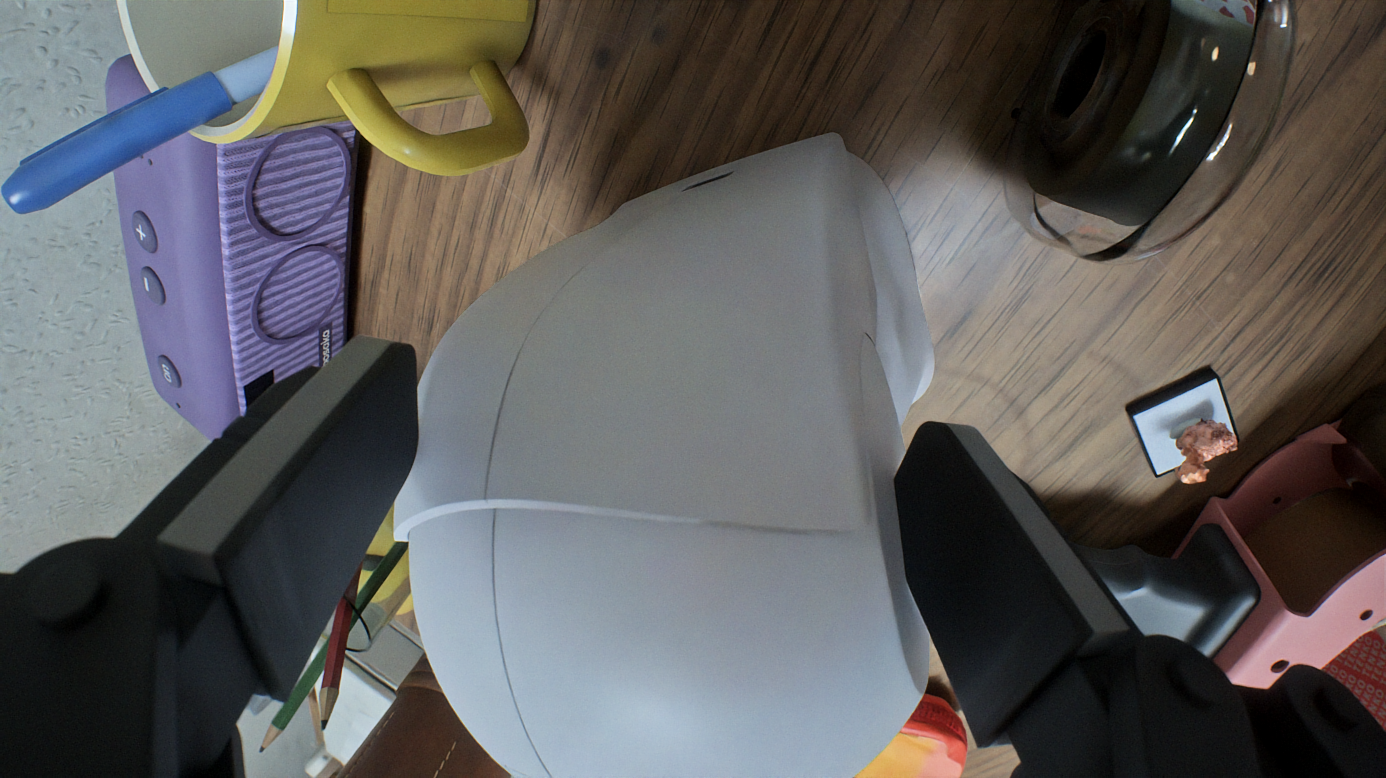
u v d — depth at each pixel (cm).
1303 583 12.4
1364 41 10.4
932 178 15.8
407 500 7.2
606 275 8.1
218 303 17.3
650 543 5.5
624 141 18.4
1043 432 17.6
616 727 5.2
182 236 15.5
